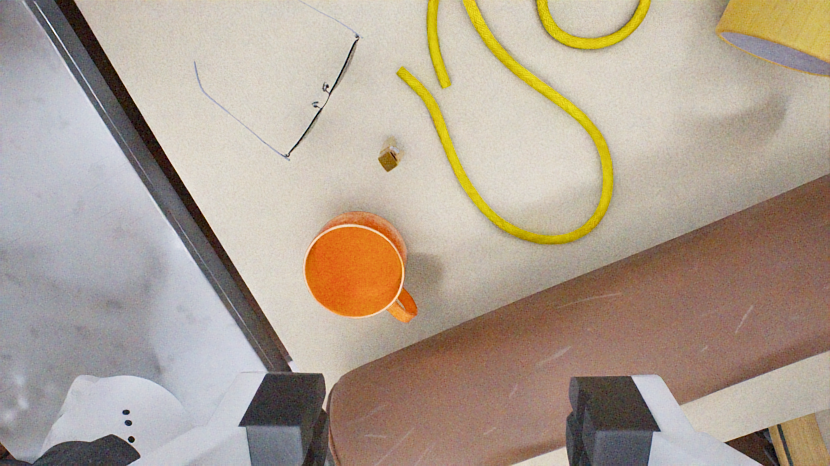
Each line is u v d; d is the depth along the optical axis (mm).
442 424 517
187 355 674
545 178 570
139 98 567
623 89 540
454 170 564
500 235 593
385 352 650
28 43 561
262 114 566
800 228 470
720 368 479
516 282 611
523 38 528
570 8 518
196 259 638
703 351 473
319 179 586
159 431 658
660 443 79
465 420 512
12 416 720
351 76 548
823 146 545
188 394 693
